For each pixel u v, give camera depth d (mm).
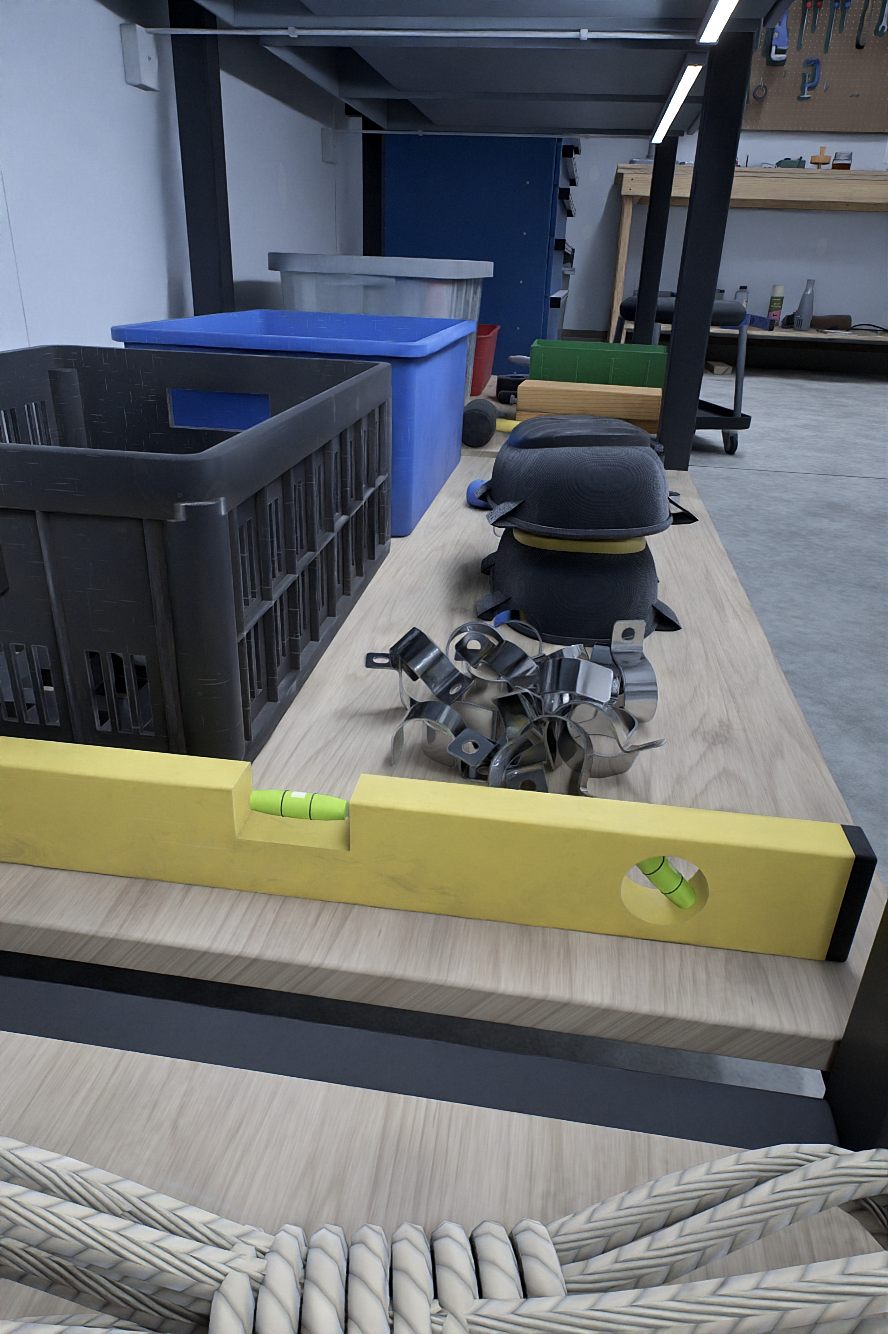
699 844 325
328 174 1843
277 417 443
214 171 1108
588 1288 175
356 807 339
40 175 894
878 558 1586
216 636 381
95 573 380
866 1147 271
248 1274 170
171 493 352
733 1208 183
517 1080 307
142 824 357
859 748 942
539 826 331
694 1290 156
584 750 444
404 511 829
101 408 742
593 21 961
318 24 1001
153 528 365
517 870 342
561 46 1052
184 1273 168
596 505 590
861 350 4638
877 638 1232
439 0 909
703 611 689
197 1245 173
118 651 395
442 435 978
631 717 481
